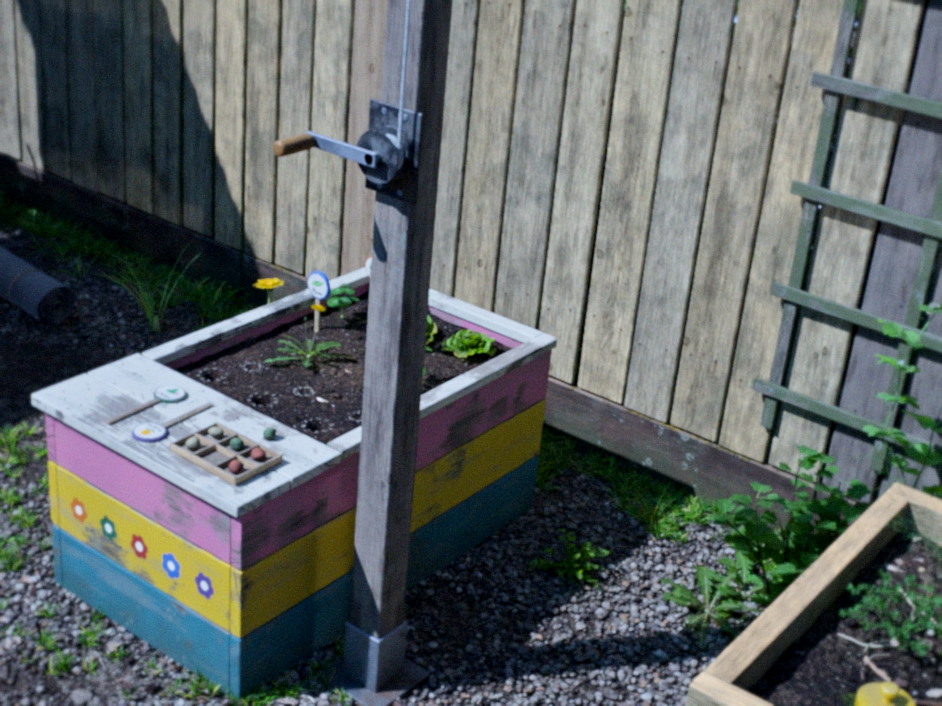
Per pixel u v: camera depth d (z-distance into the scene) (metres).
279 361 2.784
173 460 2.324
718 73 2.818
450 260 3.412
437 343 2.924
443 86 2.040
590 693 2.516
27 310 3.664
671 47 2.865
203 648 2.430
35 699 2.382
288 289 3.797
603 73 2.981
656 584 2.856
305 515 2.389
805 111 2.725
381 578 2.366
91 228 4.262
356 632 2.443
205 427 2.399
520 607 2.745
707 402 3.076
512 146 3.190
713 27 2.794
